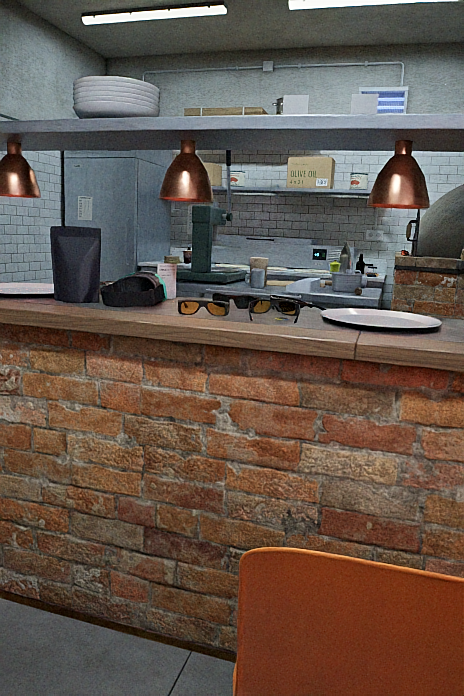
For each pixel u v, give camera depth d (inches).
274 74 196.15
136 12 163.51
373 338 50.10
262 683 31.82
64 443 61.59
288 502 55.05
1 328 60.96
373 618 26.13
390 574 24.78
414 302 129.59
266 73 196.88
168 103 209.32
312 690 30.06
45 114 180.97
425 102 183.69
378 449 51.23
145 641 61.38
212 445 56.28
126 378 57.51
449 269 125.41
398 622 25.77
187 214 215.00
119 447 59.57
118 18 165.96
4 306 59.16
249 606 29.29
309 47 190.99
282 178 201.89
